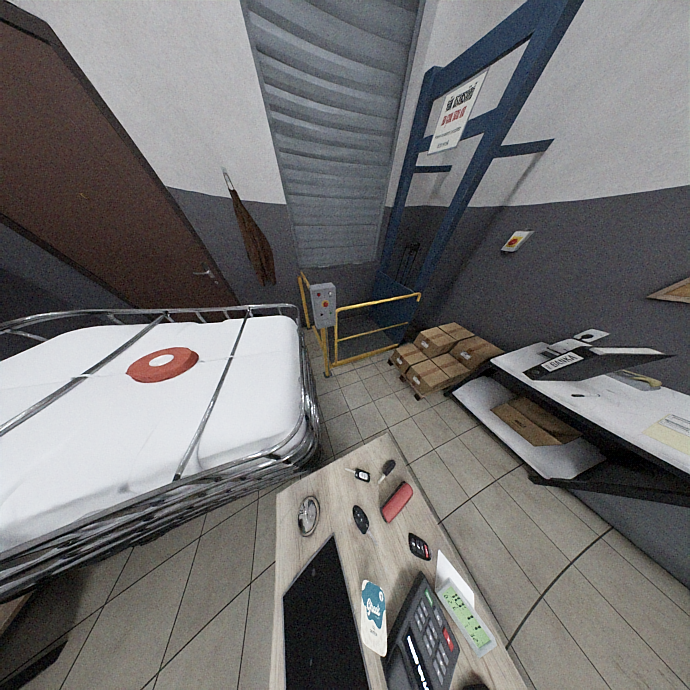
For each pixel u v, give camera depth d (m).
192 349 0.844
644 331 1.247
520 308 1.619
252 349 0.859
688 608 1.210
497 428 1.561
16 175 1.281
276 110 1.462
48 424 0.607
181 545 1.160
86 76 1.158
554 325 1.487
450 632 0.460
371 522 0.568
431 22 1.472
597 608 1.142
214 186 1.440
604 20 1.270
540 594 1.128
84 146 1.252
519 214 1.524
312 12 1.357
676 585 1.251
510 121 1.142
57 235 1.438
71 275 1.577
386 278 2.327
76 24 1.102
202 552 1.136
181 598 1.058
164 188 1.384
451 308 2.190
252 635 0.988
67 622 1.069
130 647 1.008
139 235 1.502
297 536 0.546
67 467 0.540
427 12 1.493
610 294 1.287
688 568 1.182
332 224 2.049
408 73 1.614
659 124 1.153
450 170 1.913
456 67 1.327
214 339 0.905
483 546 1.193
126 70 1.164
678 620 1.179
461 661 0.466
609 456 1.489
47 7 1.082
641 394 1.209
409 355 1.933
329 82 1.499
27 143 1.230
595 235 1.287
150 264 1.632
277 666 0.449
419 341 1.991
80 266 1.549
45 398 0.652
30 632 1.072
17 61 1.126
